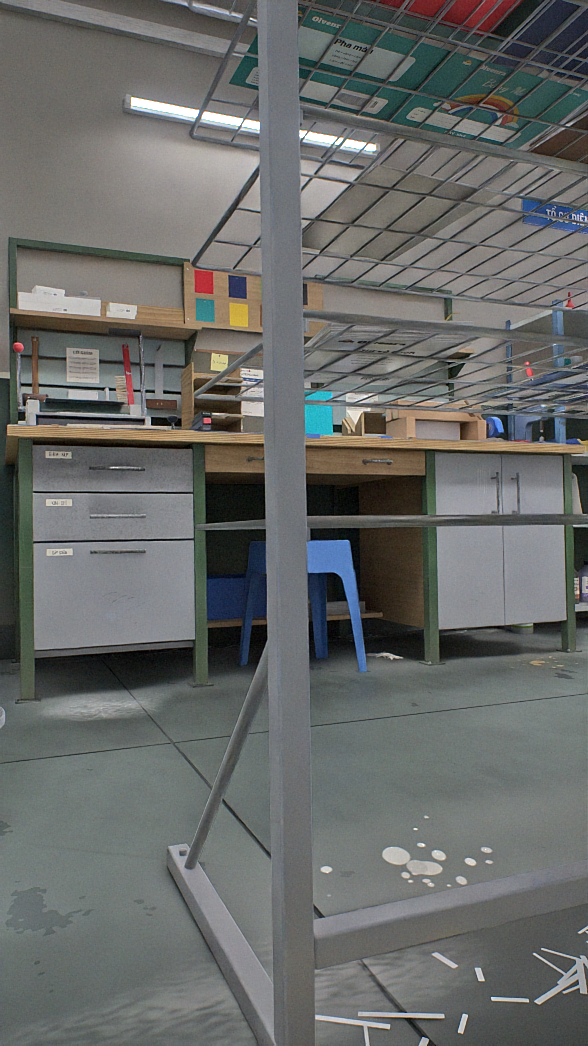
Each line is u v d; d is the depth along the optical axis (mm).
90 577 2306
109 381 3159
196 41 3339
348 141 3578
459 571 2793
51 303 2936
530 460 2924
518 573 2890
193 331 3144
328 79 1000
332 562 2606
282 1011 649
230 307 3345
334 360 924
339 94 1035
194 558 2422
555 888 753
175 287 3317
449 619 2772
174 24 3345
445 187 893
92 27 3204
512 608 2876
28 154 3104
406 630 3699
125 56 3261
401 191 885
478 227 3914
